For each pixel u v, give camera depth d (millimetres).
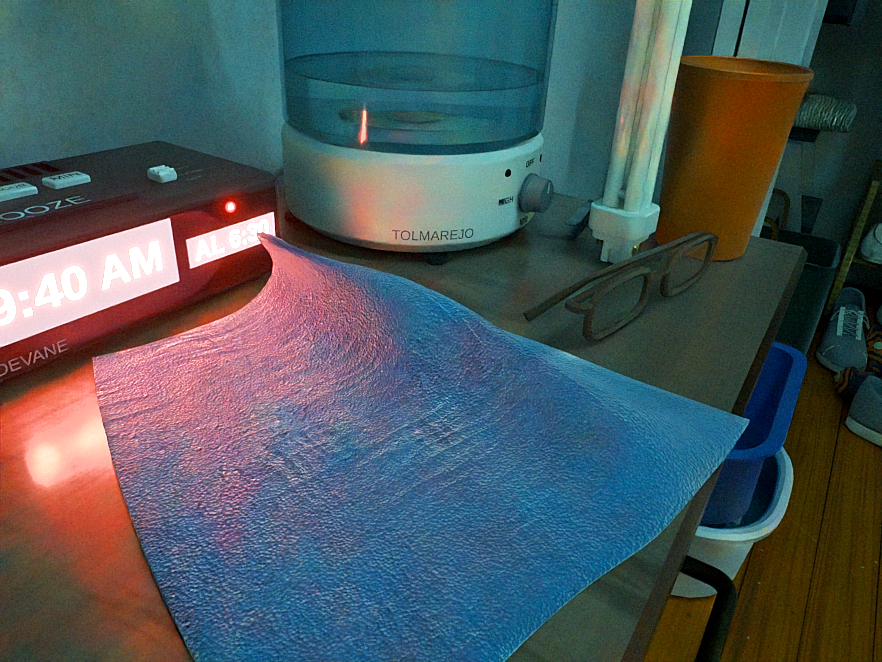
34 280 255
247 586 187
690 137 390
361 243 394
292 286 319
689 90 382
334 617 179
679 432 245
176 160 348
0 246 245
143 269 292
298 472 229
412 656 170
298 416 257
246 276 343
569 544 206
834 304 1649
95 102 443
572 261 407
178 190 306
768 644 900
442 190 372
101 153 352
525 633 178
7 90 396
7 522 206
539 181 398
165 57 476
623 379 288
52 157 430
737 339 331
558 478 230
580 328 333
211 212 313
